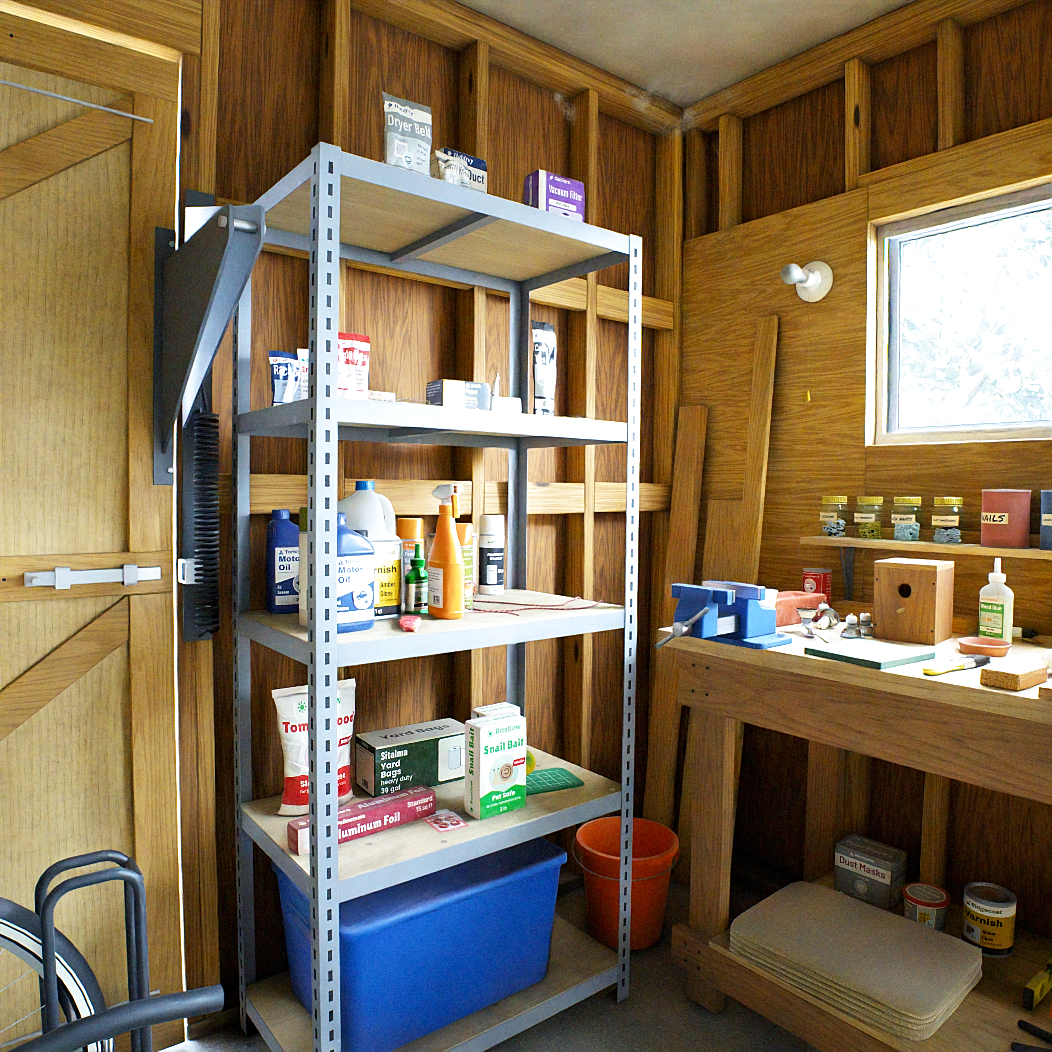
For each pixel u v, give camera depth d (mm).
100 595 1497
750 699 1645
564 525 2394
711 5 1987
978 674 1344
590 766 2495
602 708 2520
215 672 1755
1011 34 1834
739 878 2403
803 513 2222
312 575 1322
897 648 1508
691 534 2454
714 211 2564
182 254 1428
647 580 2633
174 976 1598
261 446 1806
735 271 2395
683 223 2636
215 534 1605
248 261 1279
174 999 870
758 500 2251
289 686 1865
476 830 1570
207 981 1668
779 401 2280
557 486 2255
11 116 1393
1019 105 1827
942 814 1955
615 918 2022
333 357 1317
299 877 1399
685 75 2340
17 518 1427
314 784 1330
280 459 1835
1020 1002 1487
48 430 1454
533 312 2293
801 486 2226
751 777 2474
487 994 1638
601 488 2364
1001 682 1242
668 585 2495
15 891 1435
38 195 1427
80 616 1499
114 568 1504
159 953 1578
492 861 1698
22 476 1430
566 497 2277
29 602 1443
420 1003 1528
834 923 1690
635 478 1780
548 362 1857
